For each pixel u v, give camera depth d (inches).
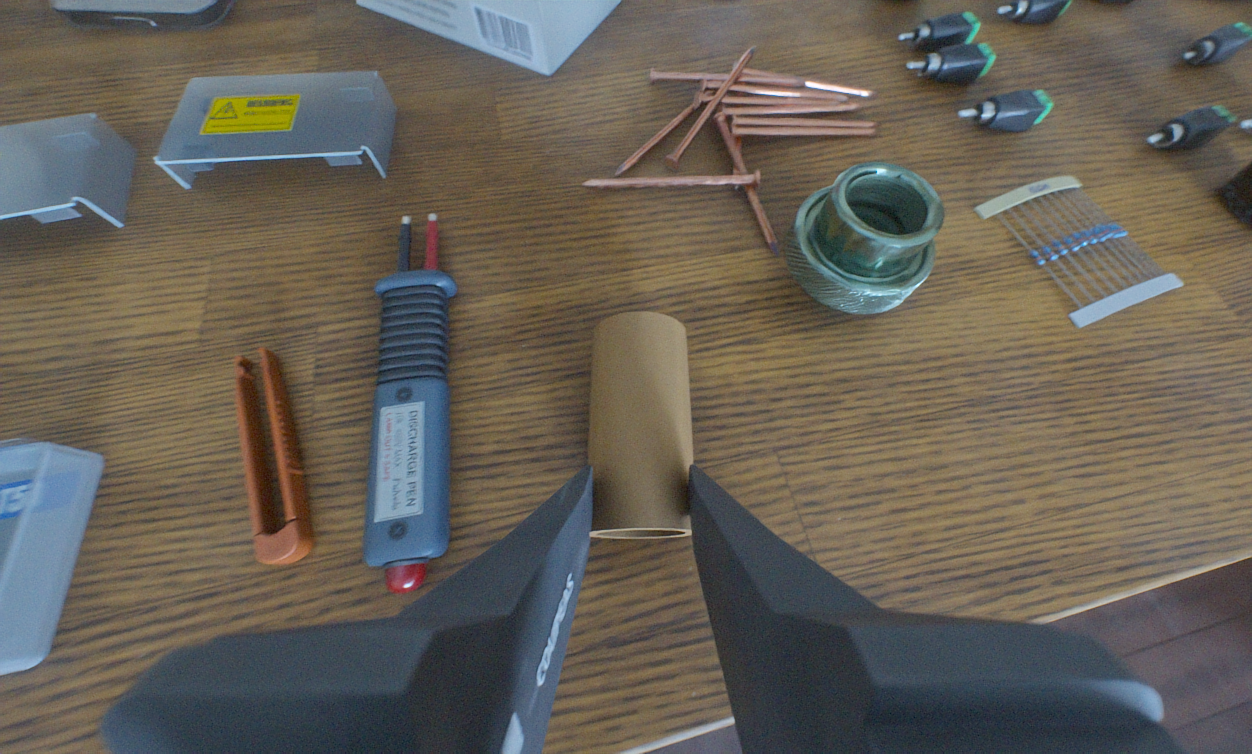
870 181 6.05
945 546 5.68
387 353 5.94
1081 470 6.15
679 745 33.19
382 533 5.04
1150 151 8.83
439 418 5.68
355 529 5.50
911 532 5.73
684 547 5.56
